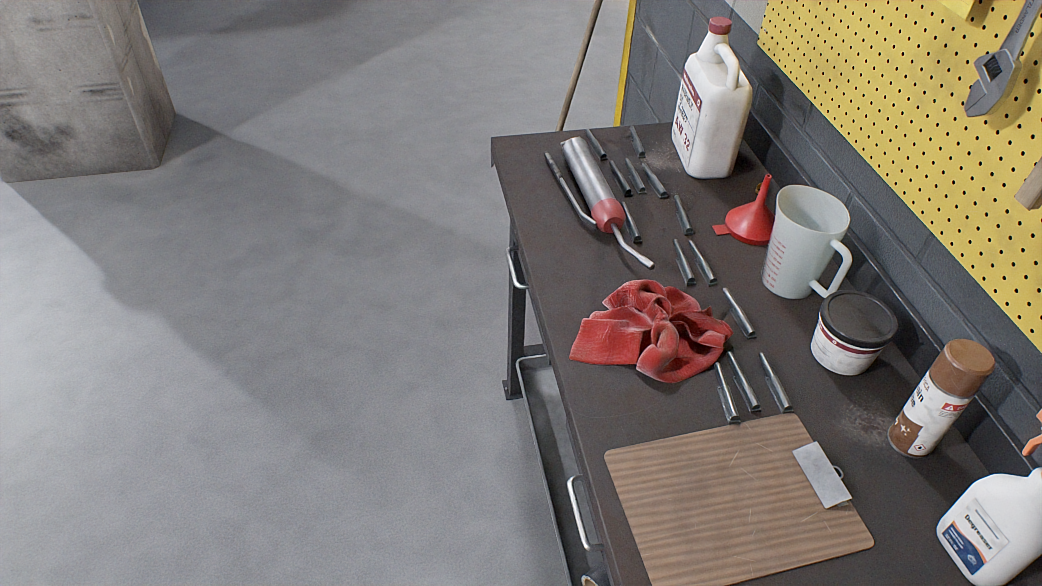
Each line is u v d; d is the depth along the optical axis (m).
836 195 1.359
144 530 1.859
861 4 1.187
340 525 1.887
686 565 0.926
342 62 3.732
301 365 2.272
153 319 2.398
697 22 1.872
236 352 2.304
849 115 1.256
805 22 1.353
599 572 1.510
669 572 0.918
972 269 1.017
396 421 2.129
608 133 1.672
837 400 1.128
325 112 3.371
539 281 1.307
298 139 3.201
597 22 4.156
